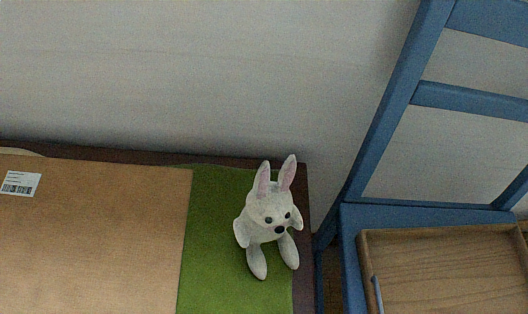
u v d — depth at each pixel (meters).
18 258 0.502
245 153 0.710
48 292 0.481
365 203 0.684
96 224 0.559
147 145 0.689
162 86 0.560
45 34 0.466
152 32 0.475
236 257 0.565
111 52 0.501
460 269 0.590
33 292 0.477
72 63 0.514
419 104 0.495
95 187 0.599
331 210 0.730
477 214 0.672
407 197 0.861
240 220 0.533
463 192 0.845
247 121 0.631
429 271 0.583
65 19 0.449
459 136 0.661
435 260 0.596
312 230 1.017
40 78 0.536
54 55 0.499
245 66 0.529
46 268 0.502
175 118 0.624
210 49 0.502
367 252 0.560
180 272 0.538
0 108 0.592
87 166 0.621
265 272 0.539
